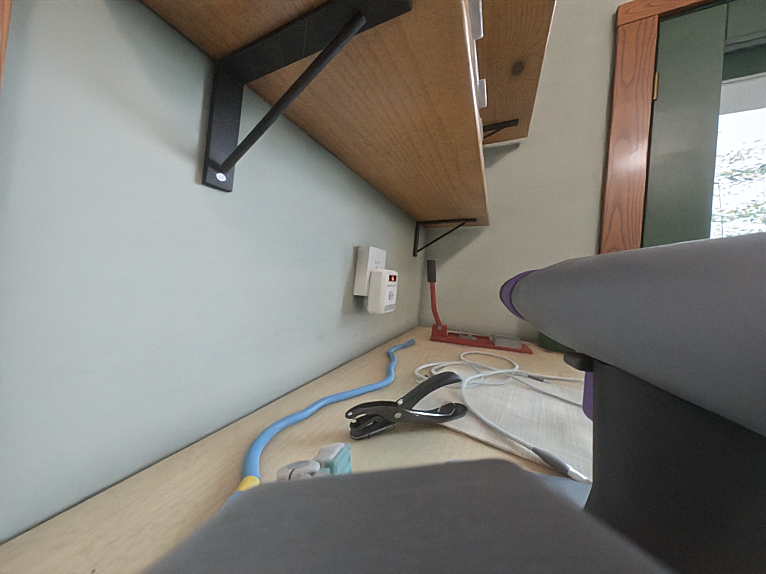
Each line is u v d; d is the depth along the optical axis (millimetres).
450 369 424
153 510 154
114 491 166
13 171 129
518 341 573
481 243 781
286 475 83
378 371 405
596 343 77
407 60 199
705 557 61
